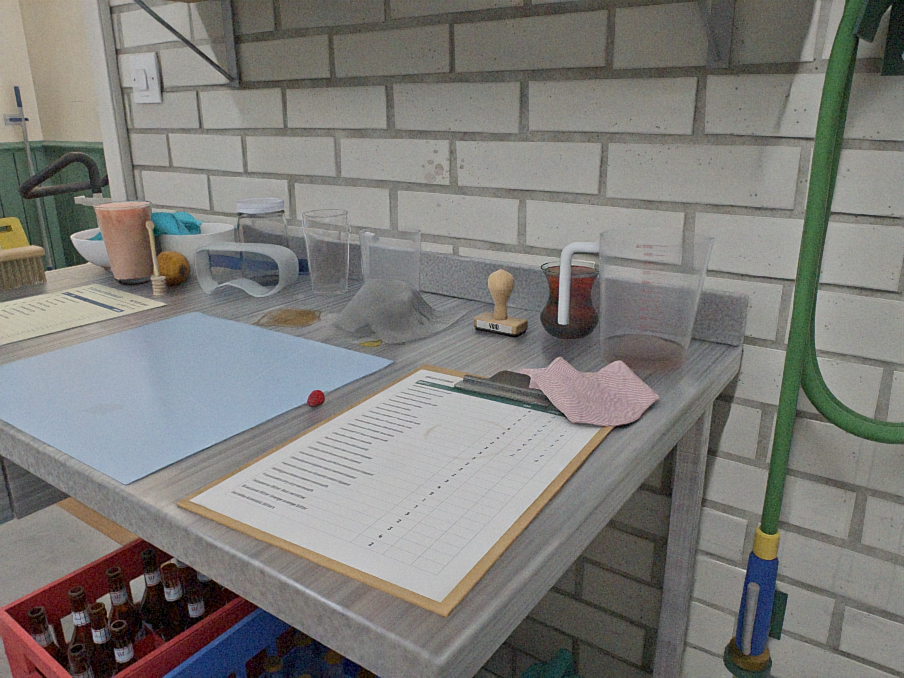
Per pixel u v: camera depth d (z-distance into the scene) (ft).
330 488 1.671
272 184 3.978
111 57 4.472
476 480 1.699
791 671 2.932
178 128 4.362
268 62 3.740
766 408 2.717
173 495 1.671
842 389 2.525
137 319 3.061
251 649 3.665
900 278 2.340
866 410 2.496
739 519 2.891
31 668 3.605
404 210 3.484
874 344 2.428
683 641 3.054
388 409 2.100
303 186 3.848
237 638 3.567
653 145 2.692
